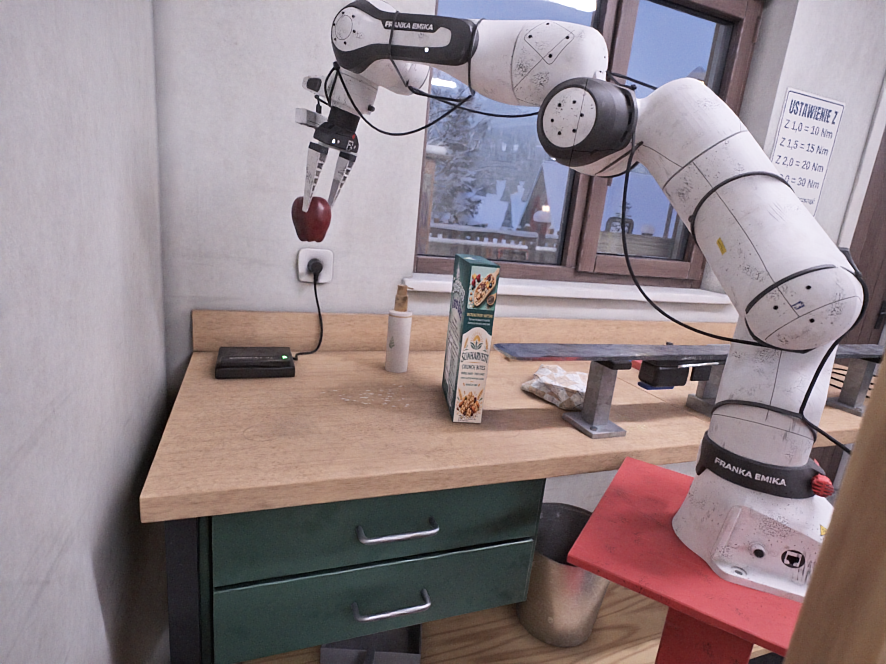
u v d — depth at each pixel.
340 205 1.246
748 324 0.533
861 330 2.562
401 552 0.818
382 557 0.808
